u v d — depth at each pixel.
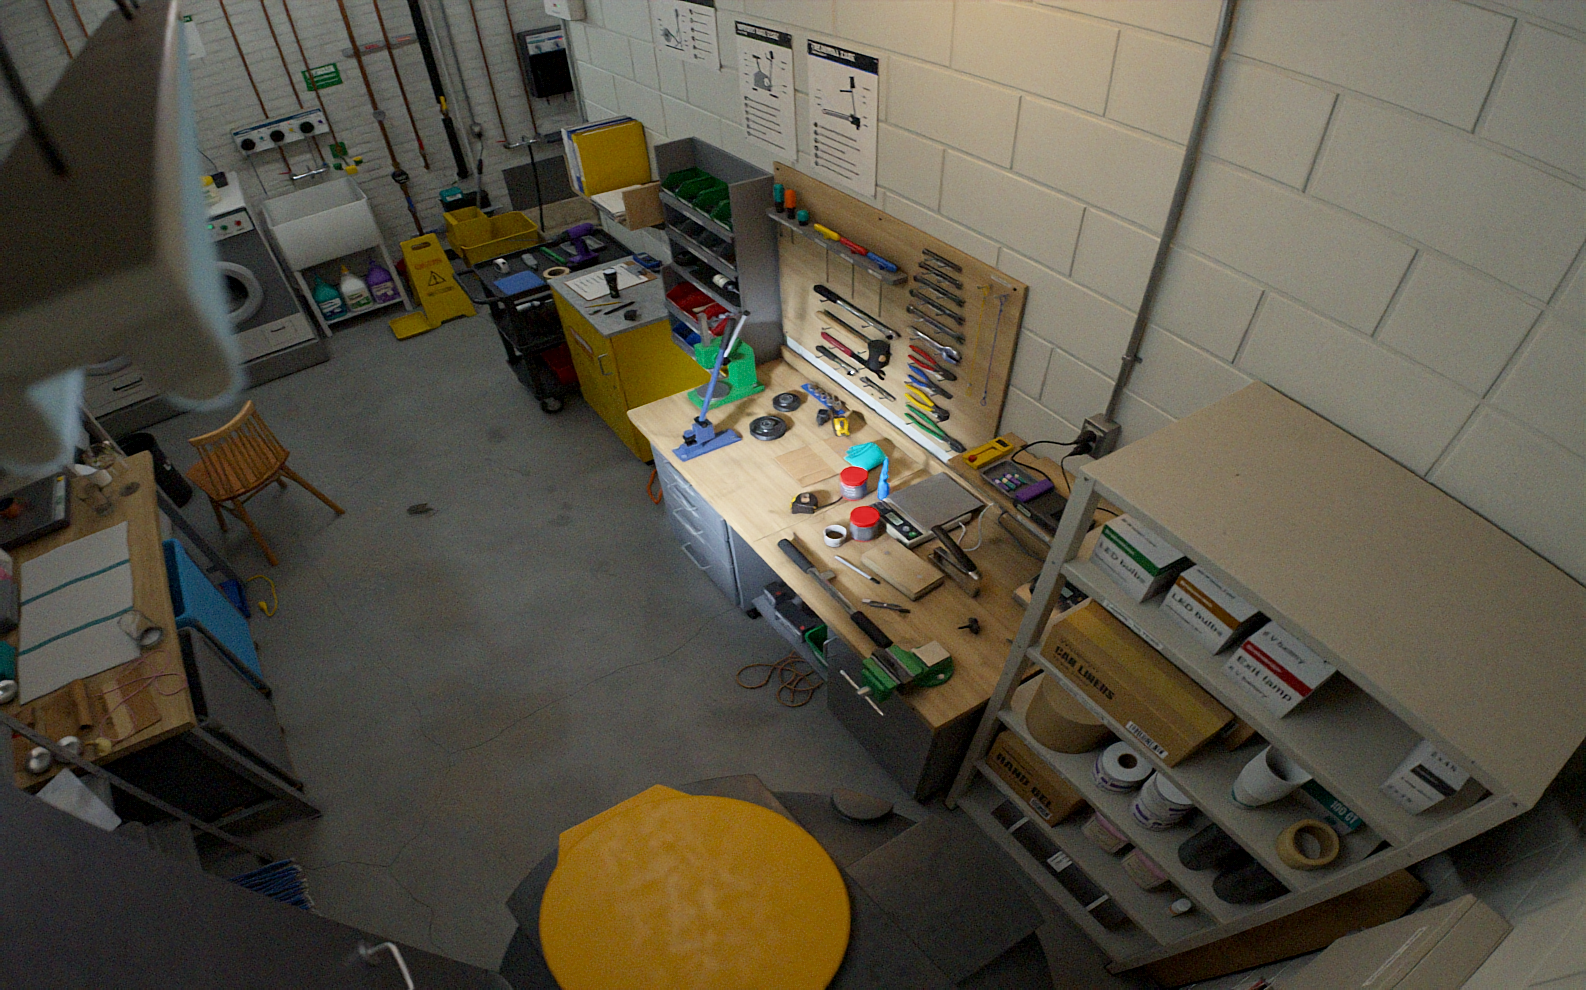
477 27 4.429
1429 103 0.918
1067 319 1.768
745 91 2.322
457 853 2.504
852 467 2.441
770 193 2.488
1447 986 0.765
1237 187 1.255
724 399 2.803
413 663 3.077
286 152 4.402
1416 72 0.907
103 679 2.026
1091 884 2.137
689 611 3.239
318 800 2.637
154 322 0.227
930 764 2.247
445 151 4.937
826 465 2.577
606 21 2.813
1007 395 2.087
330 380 4.505
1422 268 1.059
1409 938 0.870
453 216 4.907
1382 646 0.975
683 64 2.540
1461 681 0.924
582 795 2.666
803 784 2.681
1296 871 1.264
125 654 2.087
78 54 0.591
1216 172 1.273
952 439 2.355
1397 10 0.875
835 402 2.760
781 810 1.471
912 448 2.562
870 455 2.554
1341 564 1.082
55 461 0.247
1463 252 0.993
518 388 4.356
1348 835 1.302
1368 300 1.162
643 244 3.680
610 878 1.335
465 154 5.023
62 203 0.264
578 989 1.186
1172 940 1.775
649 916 1.283
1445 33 0.842
